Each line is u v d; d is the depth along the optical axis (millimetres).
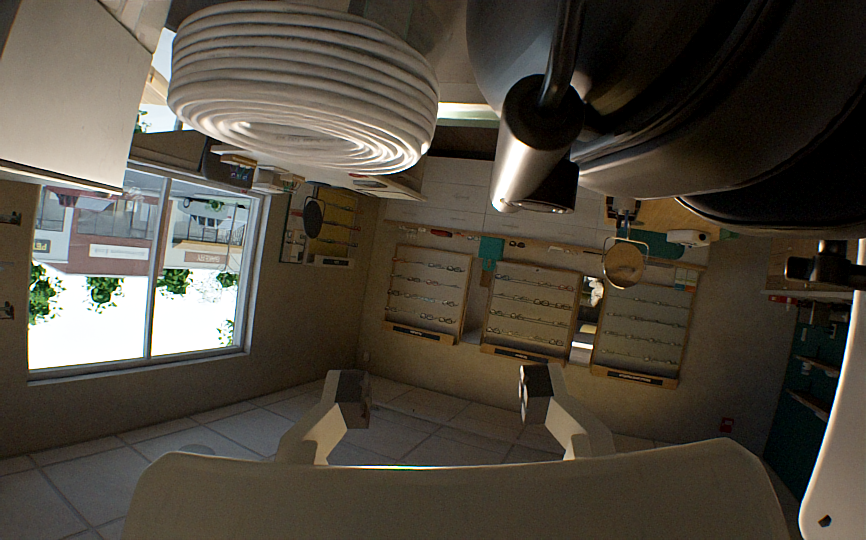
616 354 3888
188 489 115
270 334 3550
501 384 4307
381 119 212
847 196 62
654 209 1559
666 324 3727
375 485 117
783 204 76
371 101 205
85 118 203
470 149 4143
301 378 4034
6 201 1499
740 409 3422
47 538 1172
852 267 84
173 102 212
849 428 129
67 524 1311
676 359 3674
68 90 179
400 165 300
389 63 212
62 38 160
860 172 59
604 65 52
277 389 3719
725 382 3499
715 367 3547
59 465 1686
